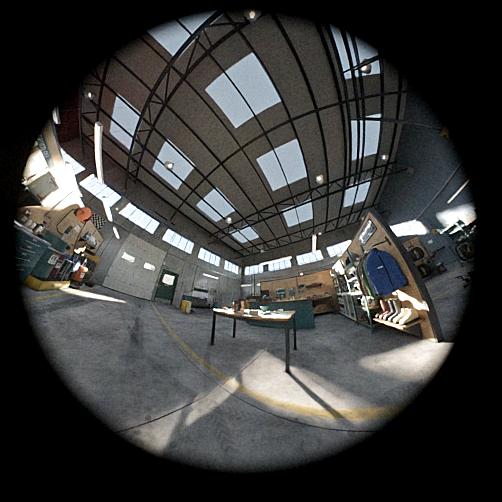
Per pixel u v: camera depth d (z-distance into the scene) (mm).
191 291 6053
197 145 3260
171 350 799
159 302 4018
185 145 3152
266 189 5277
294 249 9710
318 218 6999
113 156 2147
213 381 465
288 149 3426
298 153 3497
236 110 2146
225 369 685
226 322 3161
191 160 3850
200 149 3447
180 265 6070
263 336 1874
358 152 1822
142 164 3318
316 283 3953
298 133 2682
